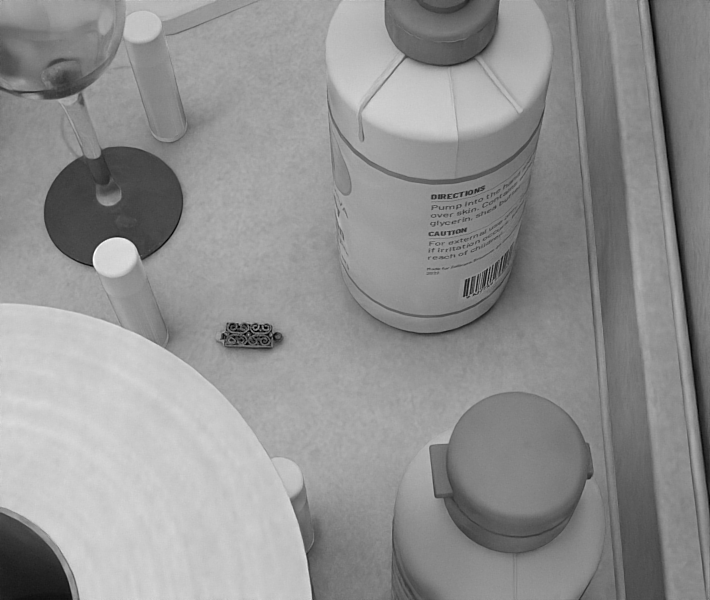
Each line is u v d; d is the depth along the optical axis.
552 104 0.525
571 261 0.491
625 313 0.429
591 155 0.500
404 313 0.459
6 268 0.495
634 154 0.436
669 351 0.402
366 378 0.470
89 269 0.494
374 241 0.420
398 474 0.453
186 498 0.212
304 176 0.512
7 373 0.223
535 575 0.307
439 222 0.395
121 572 0.206
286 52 0.541
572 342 0.475
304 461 0.456
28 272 0.494
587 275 0.488
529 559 0.304
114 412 0.219
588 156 0.508
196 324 0.482
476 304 0.460
